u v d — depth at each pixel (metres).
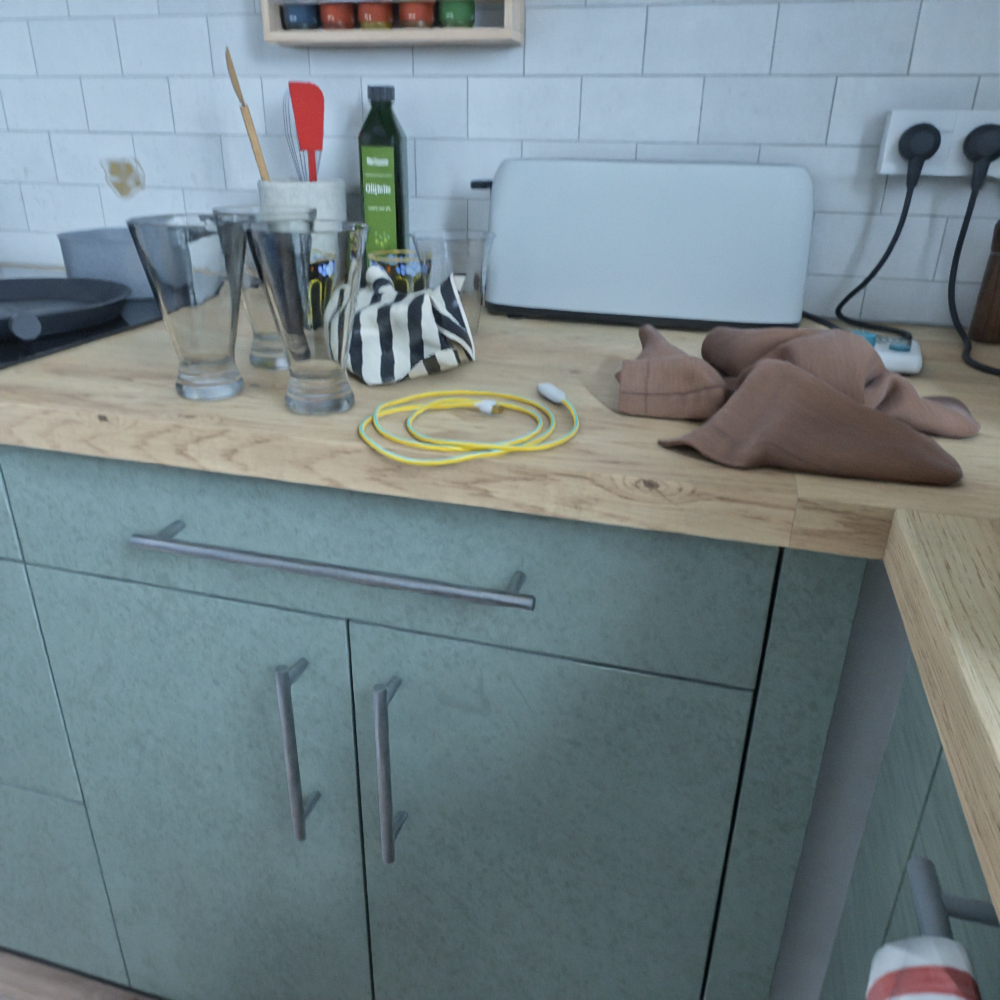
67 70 1.201
